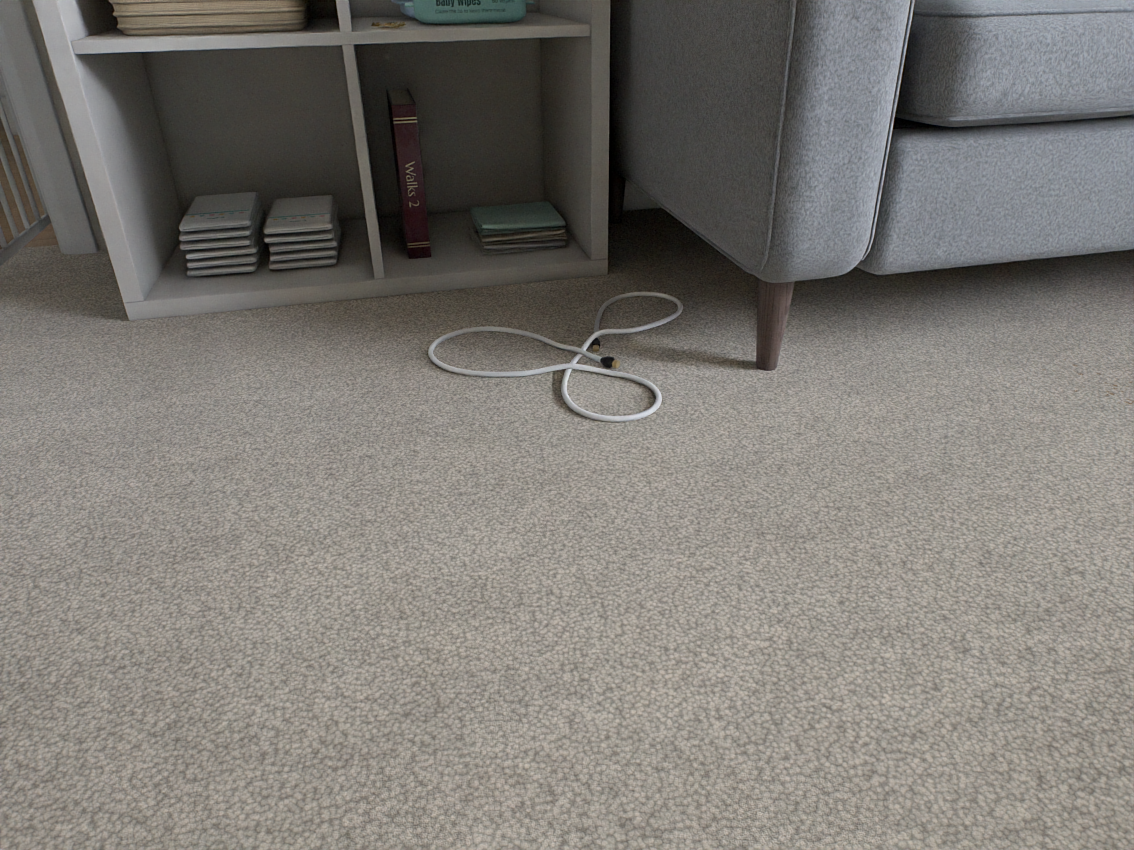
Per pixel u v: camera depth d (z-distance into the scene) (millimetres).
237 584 711
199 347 1158
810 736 563
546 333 1184
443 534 769
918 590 691
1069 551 734
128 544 763
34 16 1373
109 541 767
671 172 1139
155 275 1317
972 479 837
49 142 1451
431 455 894
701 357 1105
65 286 1391
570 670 619
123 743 566
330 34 1131
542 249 1433
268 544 760
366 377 1066
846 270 959
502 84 1572
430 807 520
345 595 697
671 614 670
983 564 720
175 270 1364
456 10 1210
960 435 914
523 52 1554
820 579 706
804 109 841
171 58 1424
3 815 519
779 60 830
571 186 1451
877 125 866
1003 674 609
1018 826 503
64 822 515
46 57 1405
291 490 838
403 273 1334
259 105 1492
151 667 628
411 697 598
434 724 577
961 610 670
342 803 523
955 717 575
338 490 837
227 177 1537
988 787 527
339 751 558
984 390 1008
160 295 1261
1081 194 992
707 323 1208
